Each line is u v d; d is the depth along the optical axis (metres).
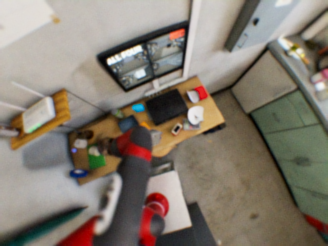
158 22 0.415
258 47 0.872
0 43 0.244
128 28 0.392
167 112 0.823
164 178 0.804
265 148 1.456
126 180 0.212
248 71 1.201
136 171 0.230
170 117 0.813
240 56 0.914
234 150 1.482
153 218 0.448
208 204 1.364
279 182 1.347
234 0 0.415
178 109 0.822
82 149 0.860
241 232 1.258
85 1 0.262
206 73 0.976
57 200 0.609
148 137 0.314
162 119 0.814
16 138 0.462
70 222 0.617
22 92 0.407
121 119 0.891
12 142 0.459
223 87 1.542
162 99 0.847
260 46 0.867
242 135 1.516
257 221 1.270
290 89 0.859
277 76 0.921
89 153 0.777
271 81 0.999
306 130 0.852
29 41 0.277
